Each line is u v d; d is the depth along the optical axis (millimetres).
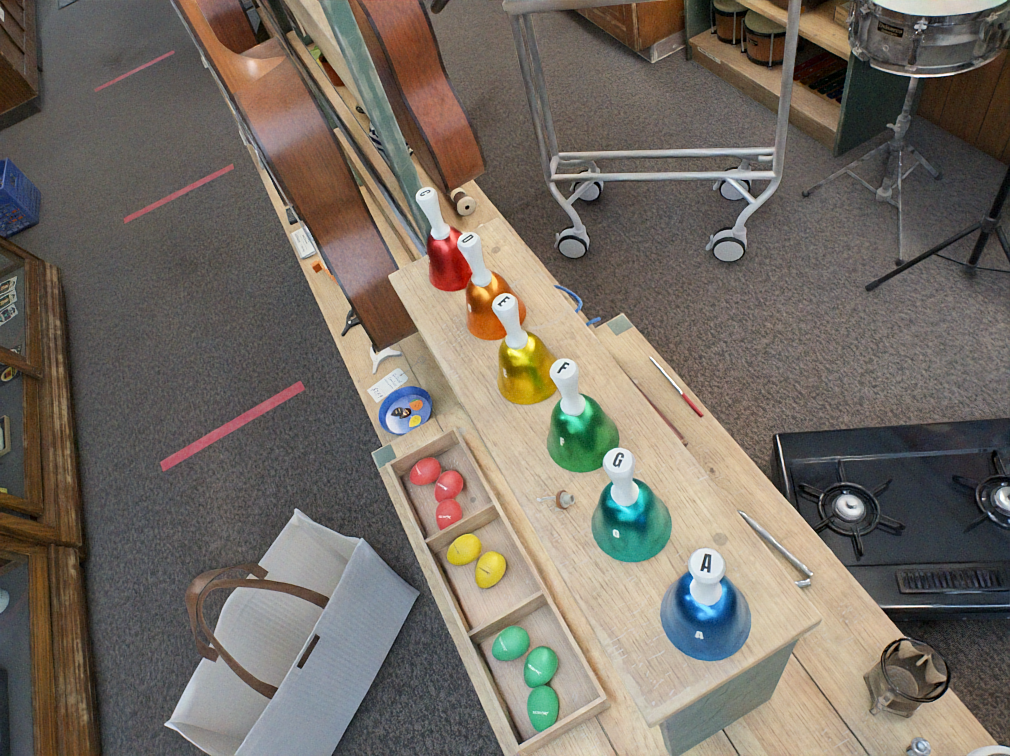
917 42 1617
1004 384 1833
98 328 2910
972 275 2045
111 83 4283
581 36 3286
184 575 2115
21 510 2107
